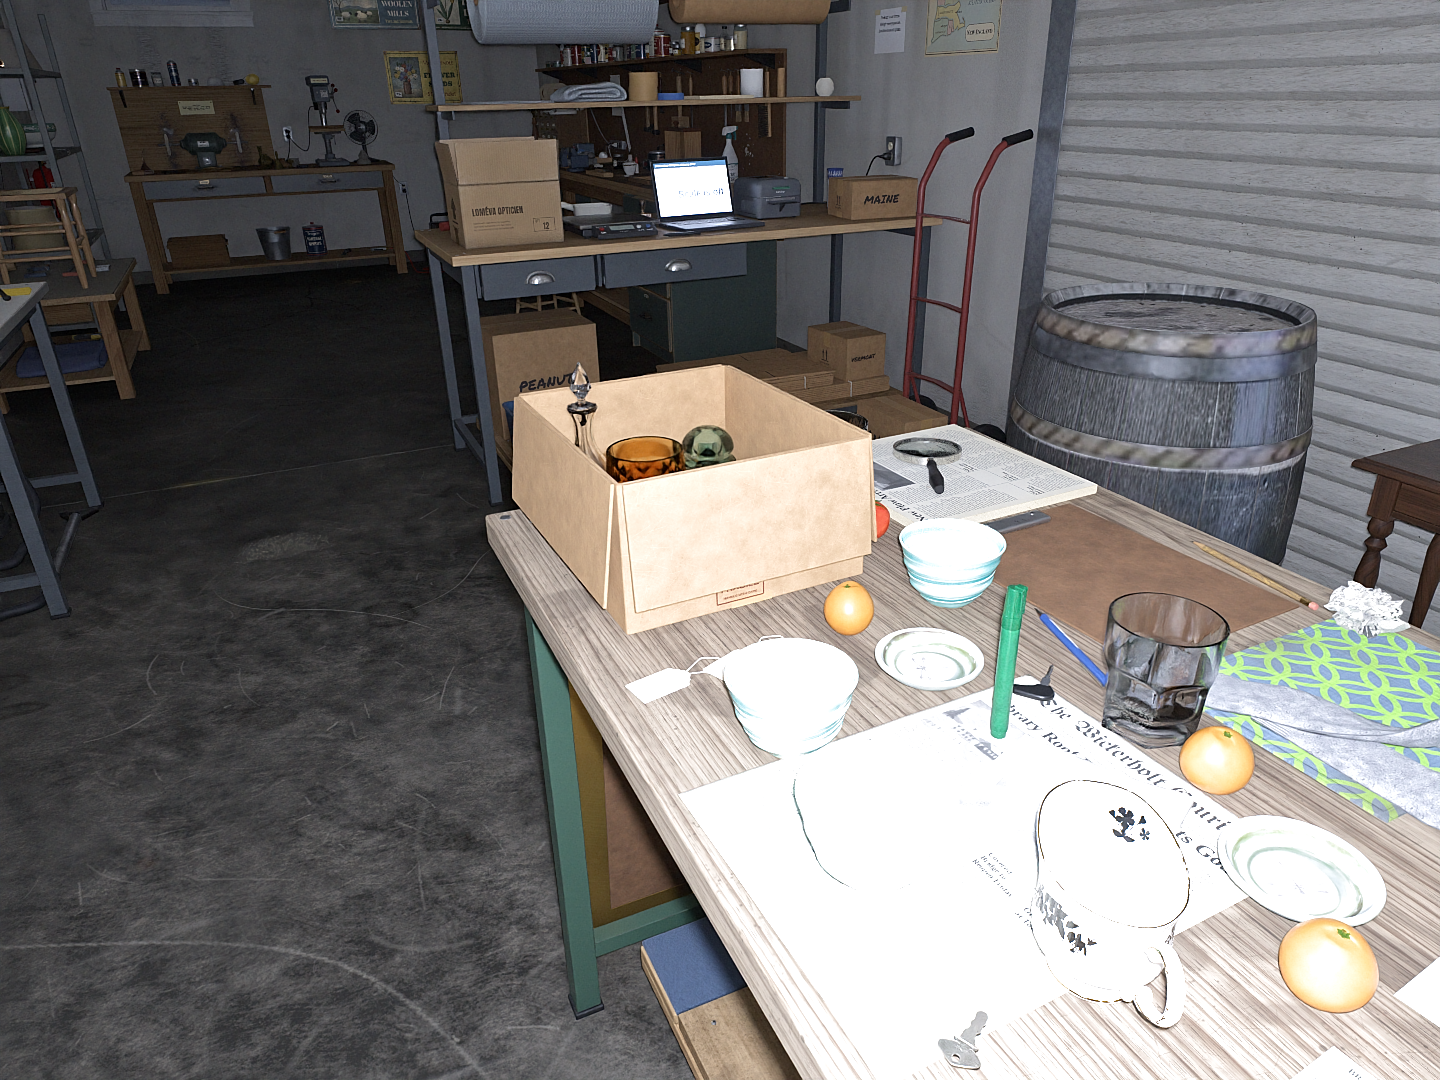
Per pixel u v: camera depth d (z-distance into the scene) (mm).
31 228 5600
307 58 7740
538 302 5636
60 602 2775
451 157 3097
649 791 755
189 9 7376
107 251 6695
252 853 1908
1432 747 771
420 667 2516
